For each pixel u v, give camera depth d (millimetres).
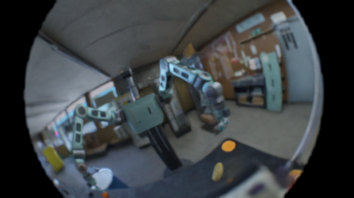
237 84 2063
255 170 52
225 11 1039
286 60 630
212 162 325
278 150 386
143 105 668
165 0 692
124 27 938
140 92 3206
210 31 2036
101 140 2560
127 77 636
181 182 267
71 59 618
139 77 3187
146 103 677
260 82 1366
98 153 1870
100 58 1318
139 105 656
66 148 1467
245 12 919
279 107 904
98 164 1424
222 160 306
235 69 2336
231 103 2766
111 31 855
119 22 778
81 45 639
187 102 3842
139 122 650
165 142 924
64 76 759
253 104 1768
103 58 1392
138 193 212
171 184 266
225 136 1500
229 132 1544
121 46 1399
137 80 3164
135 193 209
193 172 309
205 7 910
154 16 982
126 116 627
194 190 202
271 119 988
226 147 366
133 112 636
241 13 1005
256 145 819
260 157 178
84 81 1624
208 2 744
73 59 673
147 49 2097
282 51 636
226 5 831
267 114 1193
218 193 67
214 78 3474
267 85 1160
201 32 2018
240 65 2092
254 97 1733
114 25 777
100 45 979
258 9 580
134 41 1465
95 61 1282
